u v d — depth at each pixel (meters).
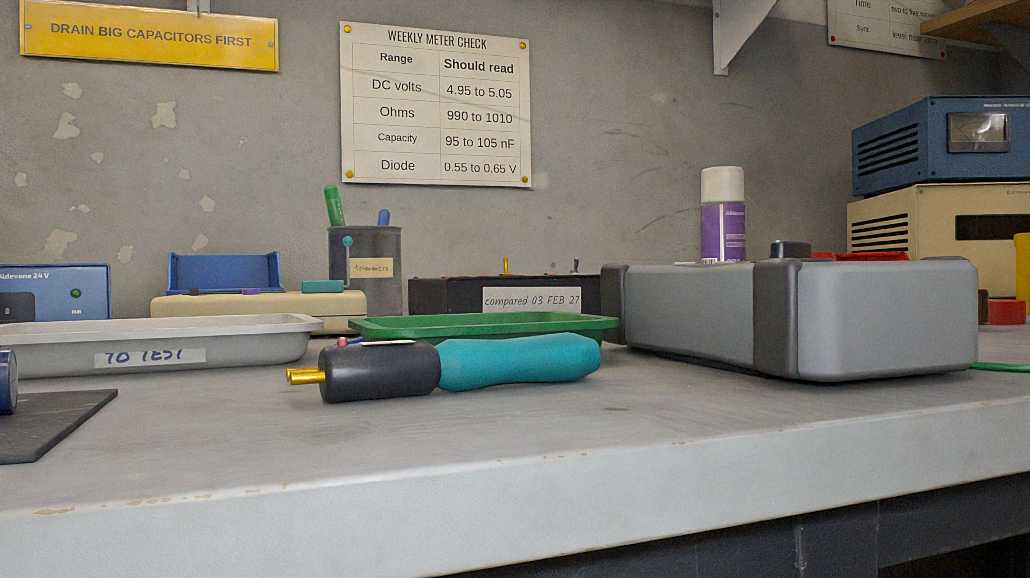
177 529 0.156
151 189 0.782
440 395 0.278
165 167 0.787
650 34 0.997
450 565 0.178
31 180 0.741
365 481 0.170
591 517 0.191
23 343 0.321
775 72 1.073
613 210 0.980
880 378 0.299
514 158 0.924
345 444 0.200
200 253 0.800
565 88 0.953
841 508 0.260
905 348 0.273
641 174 0.995
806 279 0.267
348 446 0.198
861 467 0.224
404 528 0.173
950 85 1.204
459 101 0.898
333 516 0.167
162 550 0.155
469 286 0.567
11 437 0.199
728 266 0.320
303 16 0.836
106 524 0.151
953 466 0.239
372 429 0.219
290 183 0.833
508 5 0.924
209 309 0.507
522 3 0.931
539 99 0.941
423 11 0.885
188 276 0.770
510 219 0.929
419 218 0.887
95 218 0.763
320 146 0.845
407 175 0.876
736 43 1.001
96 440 0.208
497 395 0.276
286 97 0.830
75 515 0.149
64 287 0.519
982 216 0.810
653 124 1.001
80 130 0.757
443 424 0.225
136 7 0.768
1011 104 0.821
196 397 0.280
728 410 0.239
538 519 0.186
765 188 1.069
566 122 0.954
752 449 0.209
